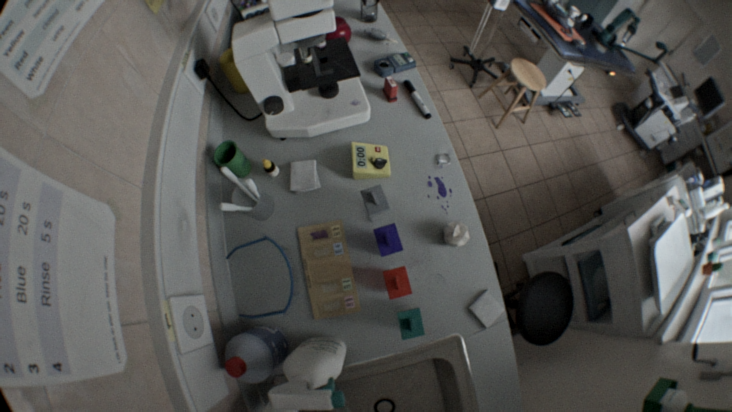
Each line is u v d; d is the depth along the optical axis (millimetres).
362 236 519
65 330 78
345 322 466
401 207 540
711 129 849
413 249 514
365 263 503
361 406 522
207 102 528
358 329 463
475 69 1718
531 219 1478
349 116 547
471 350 452
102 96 177
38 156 77
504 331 463
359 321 468
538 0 2546
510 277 1365
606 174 1625
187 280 301
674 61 1192
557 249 1019
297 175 535
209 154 505
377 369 437
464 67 1848
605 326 685
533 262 1258
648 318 480
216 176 527
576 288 893
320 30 361
